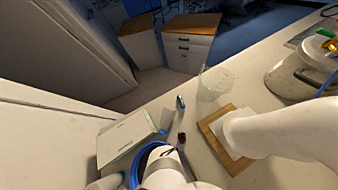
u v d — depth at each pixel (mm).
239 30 2150
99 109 457
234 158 257
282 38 515
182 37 1065
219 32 2241
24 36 639
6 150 181
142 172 284
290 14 2171
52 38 708
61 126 284
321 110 84
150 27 1225
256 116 169
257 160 260
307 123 89
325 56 220
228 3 1928
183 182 110
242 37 1986
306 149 93
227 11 2812
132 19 1536
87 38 836
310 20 562
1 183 161
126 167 301
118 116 578
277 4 2543
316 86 223
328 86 213
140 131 293
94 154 333
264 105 337
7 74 750
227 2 1964
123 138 290
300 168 238
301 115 95
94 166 312
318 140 83
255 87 381
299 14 2112
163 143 293
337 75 207
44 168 212
